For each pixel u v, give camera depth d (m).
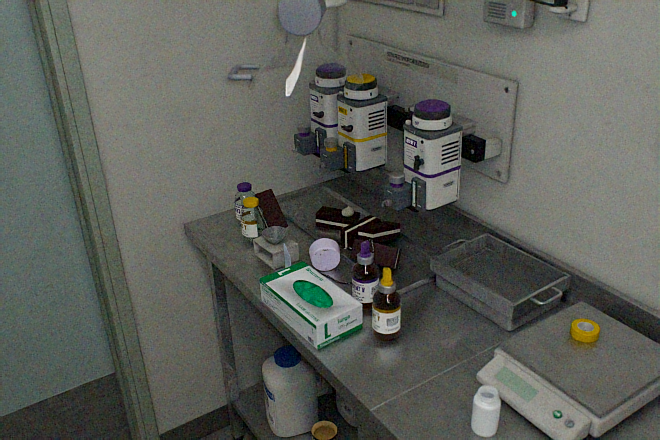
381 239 1.728
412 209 1.587
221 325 2.096
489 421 1.143
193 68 1.817
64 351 2.031
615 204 1.348
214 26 1.805
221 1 1.789
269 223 1.812
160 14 1.710
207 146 1.933
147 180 1.868
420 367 1.333
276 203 1.837
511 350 1.277
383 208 1.976
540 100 1.436
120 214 1.862
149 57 1.737
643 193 1.286
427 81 1.713
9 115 1.685
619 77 1.259
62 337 2.009
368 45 1.887
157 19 1.711
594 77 1.305
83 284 1.980
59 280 1.932
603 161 1.343
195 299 2.120
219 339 2.142
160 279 2.018
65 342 2.021
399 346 1.394
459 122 1.537
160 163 1.870
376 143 1.773
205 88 1.860
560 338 1.305
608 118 1.305
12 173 1.743
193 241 1.894
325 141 1.769
